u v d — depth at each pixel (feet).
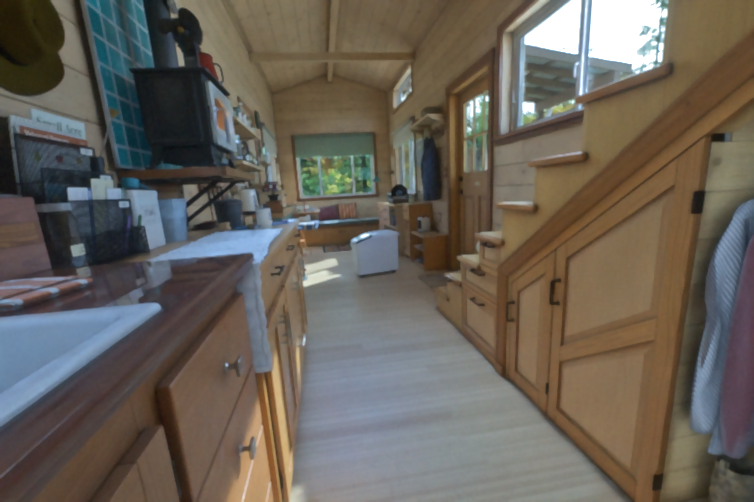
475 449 4.398
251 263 2.584
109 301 1.546
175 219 4.699
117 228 3.567
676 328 2.941
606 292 3.665
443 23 12.196
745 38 2.248
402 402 5.449
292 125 21.973
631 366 3.436
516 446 4.408
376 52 15.521
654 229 3.069
